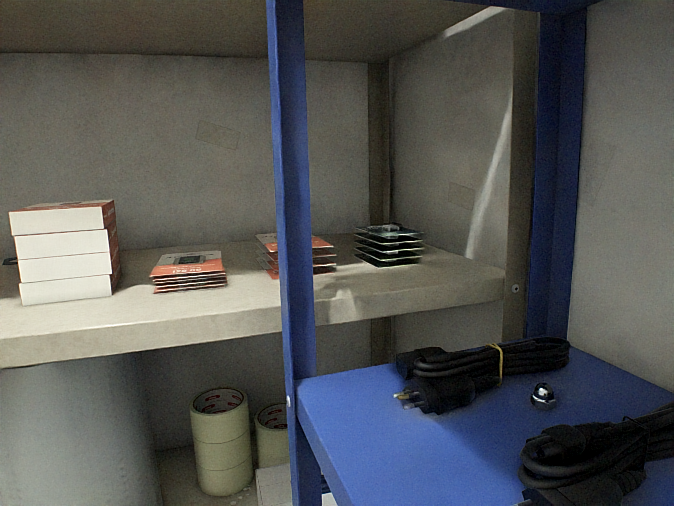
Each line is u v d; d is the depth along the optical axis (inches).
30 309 16.85
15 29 20.90
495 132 21.87
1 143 25.87
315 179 32.45
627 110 15.04
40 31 21.50
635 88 14.67
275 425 31.12
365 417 13.38
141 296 18.32
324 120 31.92
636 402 13.53
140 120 28.13
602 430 10.33
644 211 14.80
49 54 25.88
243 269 22.69
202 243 30.68
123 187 28.49
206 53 27.73
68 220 17.46
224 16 20.90
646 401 13.55
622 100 15.19
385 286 18.91
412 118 29.74
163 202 29.43
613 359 16.44
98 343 14.96
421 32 24.50
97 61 26.77
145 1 18.46
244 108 30.04
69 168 27.30
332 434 12.57
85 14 19.56
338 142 32.52
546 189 18.17
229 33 23.68
